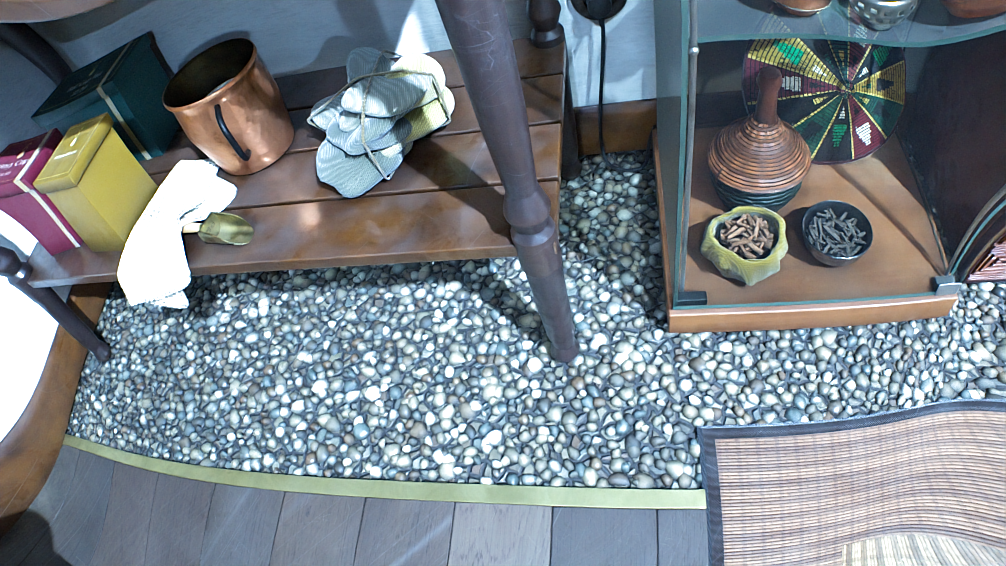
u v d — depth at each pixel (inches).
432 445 31.55
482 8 15.17
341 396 34.39
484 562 27.16
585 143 40.27
